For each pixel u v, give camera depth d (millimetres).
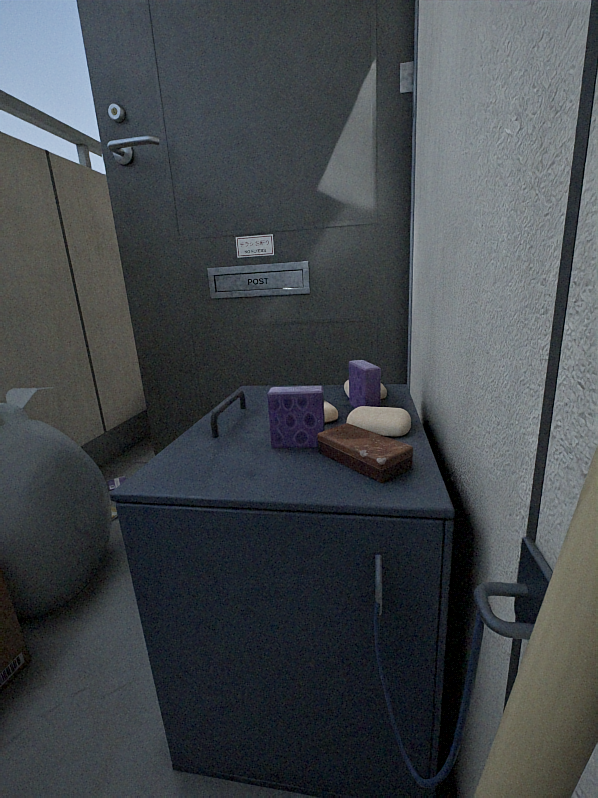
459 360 426
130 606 749
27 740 528
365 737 411
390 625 363
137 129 939
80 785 476
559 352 201
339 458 410
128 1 865
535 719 104
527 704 106
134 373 1559
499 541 298
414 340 844
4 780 484
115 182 986
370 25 791
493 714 314
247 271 982
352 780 433
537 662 103
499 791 115
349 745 418
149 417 1168
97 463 1342
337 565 354
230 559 374
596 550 88
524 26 243
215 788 466
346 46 809
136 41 884
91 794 466
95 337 1337
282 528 353
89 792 468
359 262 926
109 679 607
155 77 897
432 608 350
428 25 619
